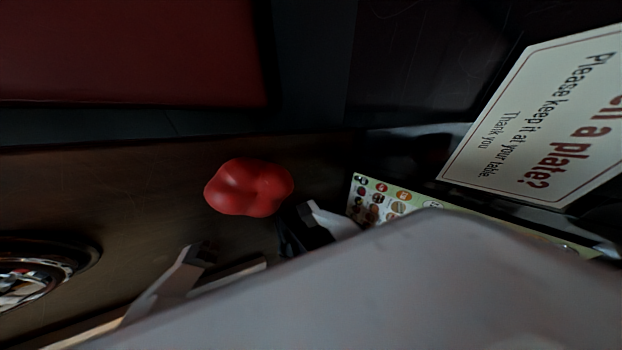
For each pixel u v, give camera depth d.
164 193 0.137
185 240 0.176
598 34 0.073
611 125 0.078
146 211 0.137
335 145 0.212
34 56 0.196
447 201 0.162
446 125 0.139
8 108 0.418
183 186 0.141
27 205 0.099
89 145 0.101
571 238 0.106
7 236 0.100
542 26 0.087
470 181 0.134
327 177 0.244
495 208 0.132
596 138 0.083
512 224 0.121
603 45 0.073
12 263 0.095
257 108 0.390
